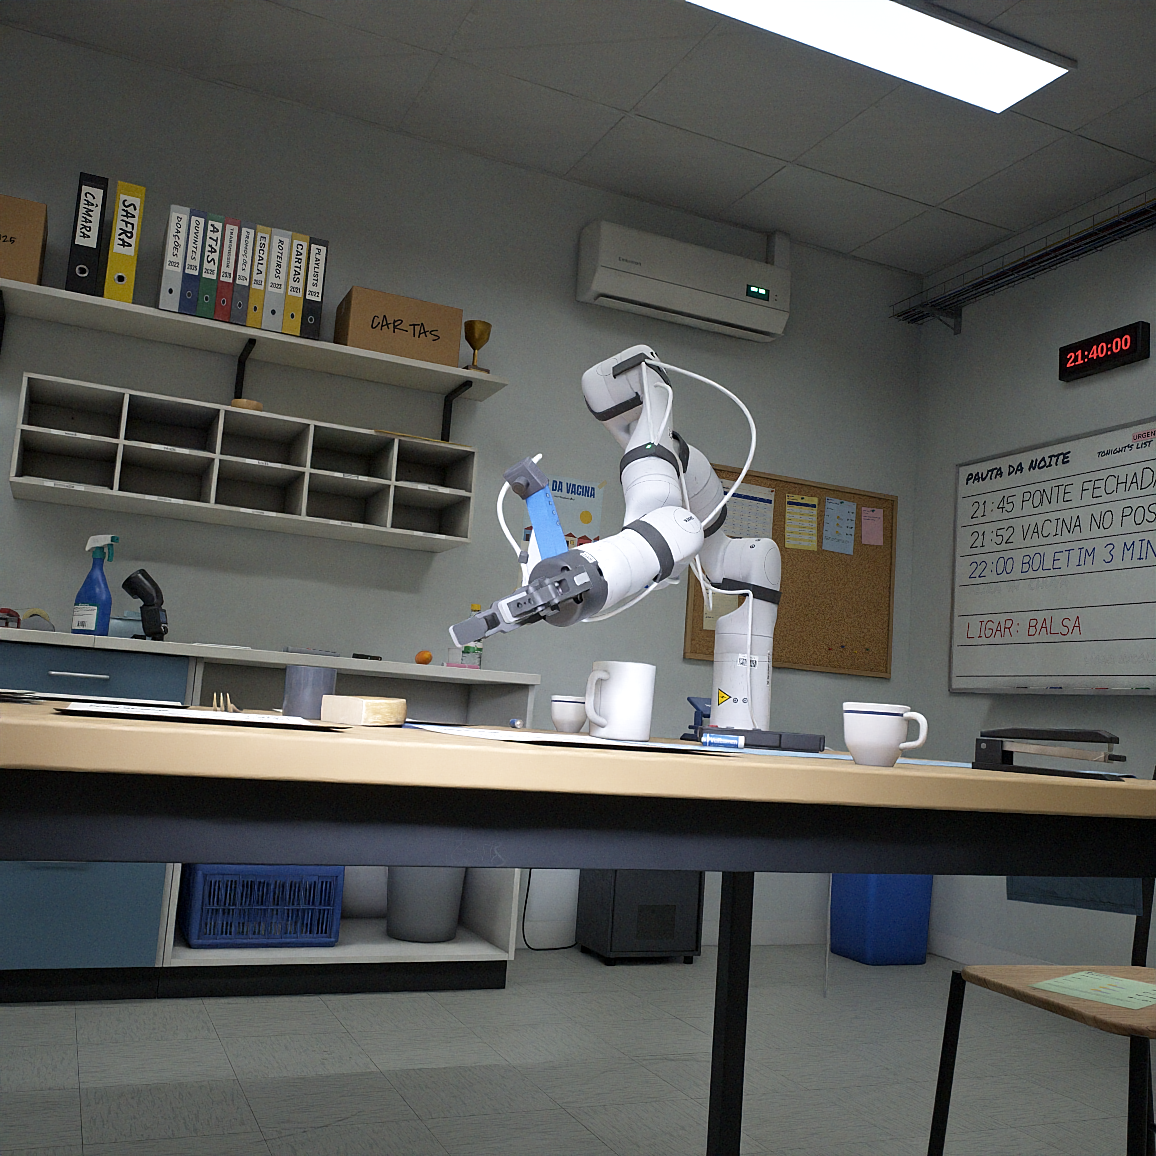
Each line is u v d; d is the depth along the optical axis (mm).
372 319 3582
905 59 3265
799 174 4034
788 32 3179
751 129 3756
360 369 3689
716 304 4203
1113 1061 3000
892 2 3017
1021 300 4316
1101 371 3922
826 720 4475
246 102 3742
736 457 4402
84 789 741
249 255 3420
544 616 1232
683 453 1653
